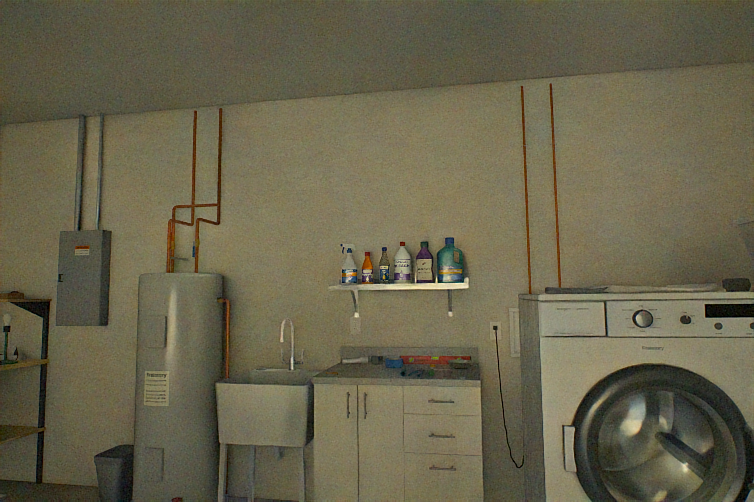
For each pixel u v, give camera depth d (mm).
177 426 2956
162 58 2970
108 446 3636
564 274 3173
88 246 3700
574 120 3246
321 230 3489
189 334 3030
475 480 2587
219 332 3228
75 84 3314
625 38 2792
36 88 3366
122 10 2464
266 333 3494
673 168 3111
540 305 1662
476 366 3079
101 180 3843
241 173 3636
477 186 3321
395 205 3410
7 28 2609
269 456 3413
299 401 2797
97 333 3733
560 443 1617
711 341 1564
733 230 3019
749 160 3037
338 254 3451
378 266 3393
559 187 3226
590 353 1625
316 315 3441
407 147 3430
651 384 1544
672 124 3135
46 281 3853
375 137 3478
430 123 3416
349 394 2735
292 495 3361
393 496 2655
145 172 3780
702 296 1576
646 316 1578
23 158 3993
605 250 3141
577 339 1636
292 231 3526
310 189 3530
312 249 3488
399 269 3203
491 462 3152
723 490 1493
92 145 3886
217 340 3195
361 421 2720
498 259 3255
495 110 3344
